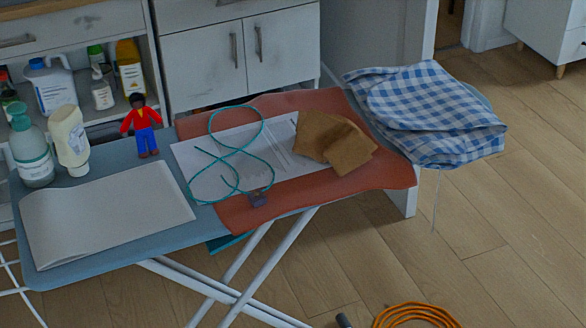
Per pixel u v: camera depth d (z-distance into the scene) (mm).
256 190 1365
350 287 2356
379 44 2416
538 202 2642
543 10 3126
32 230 1306
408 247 2487
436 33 3646
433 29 2113
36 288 1225
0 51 2188
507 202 2648
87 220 1333
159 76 2453
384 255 2462
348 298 2320
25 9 2123
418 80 1643
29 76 2375
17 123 1337
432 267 2412
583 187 2698
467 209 2626
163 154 1489
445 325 2224
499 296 2306
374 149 1461
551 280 2350
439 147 1423
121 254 1269
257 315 1741
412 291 2334
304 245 2512
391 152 1464
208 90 2575
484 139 1485
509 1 3330
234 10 2425
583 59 3404
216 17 2414
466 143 1472
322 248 2498
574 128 2985
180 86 2519
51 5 2146
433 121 1522
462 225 2562
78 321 2288
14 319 2305
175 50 2428
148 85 2619
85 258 1265
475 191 2701
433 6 2062
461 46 3534
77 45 2276
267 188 1388
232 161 1460
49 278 1231
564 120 3031
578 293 2305
